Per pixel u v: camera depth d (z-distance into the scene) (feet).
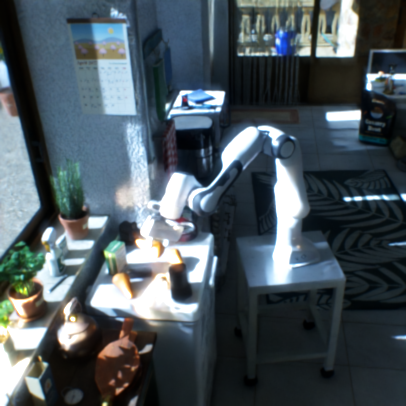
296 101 20.175
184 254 7.109
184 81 12.830
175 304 6.226
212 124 9.249
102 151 7.204
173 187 6.155
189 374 6.737
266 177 14.855
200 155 9.198
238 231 12.492
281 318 9.840
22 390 5.322
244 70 19.194
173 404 7.125
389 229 12.319
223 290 10.609
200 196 5.997
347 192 13.936
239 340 9.383
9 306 4.998
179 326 6.270
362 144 16.641
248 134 6.325
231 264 11.361
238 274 8.625
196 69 12.634
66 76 6.675
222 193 6.099
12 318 5.853
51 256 6.338
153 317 6.246
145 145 7.117
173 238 6.463
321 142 16.889
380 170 14.982
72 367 5.701
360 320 9.720
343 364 8.818
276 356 8.164
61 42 6.435
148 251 6.275
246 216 13.075
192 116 9.648
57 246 6.674
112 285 6.580
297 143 6.745
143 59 6.661
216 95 11.311
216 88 19.638
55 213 7.676
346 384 8.452
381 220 12.673
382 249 11.631
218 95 11.306
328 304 10.117
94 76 6.569
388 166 15.222
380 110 15.851
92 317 6.390
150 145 7.214
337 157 15.870
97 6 6.136
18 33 6.366
